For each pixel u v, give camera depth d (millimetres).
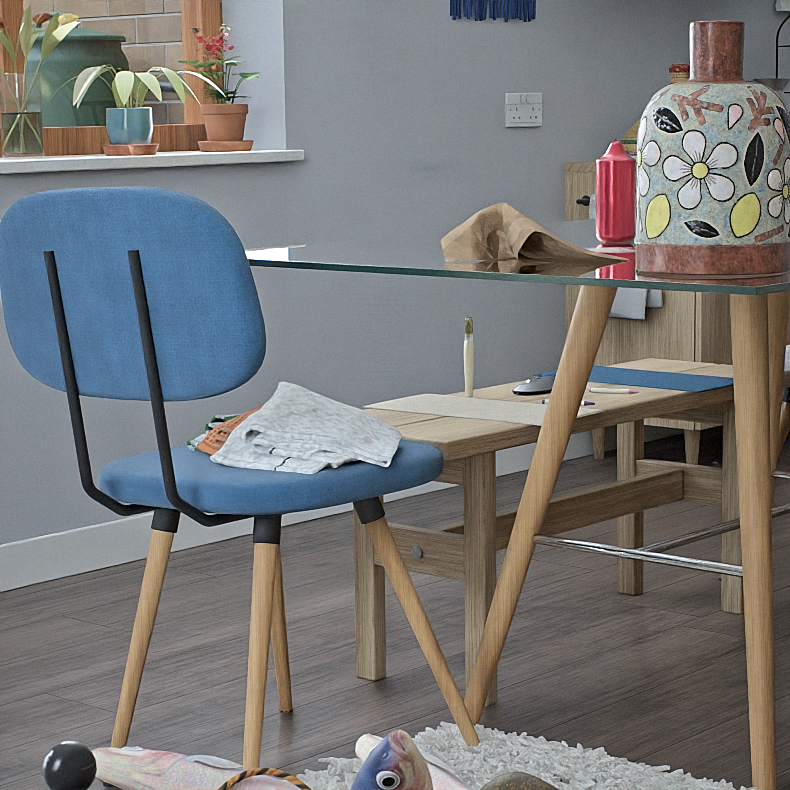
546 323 5388
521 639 3666
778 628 3716
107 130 4279
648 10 5618
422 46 4922
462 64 5040
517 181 5244
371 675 3415
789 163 2438
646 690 3338
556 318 5419
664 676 3417
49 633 3757
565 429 3087
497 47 5137
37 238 2730
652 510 4803
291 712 3246
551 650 3590
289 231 4632
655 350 5264
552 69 5315
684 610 3857
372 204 4835
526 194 5277
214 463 2835
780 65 6159
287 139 4602
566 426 3087
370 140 4811
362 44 4762
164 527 2899
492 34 5118
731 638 3652
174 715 3239
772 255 2426
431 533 3293
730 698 3286
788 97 6209
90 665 3537
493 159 5163
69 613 3904
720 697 3293
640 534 3972
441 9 4963
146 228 2581
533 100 5251
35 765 3002
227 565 4293
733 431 3780
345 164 4753
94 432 4247
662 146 2421
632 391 3554
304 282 4683
